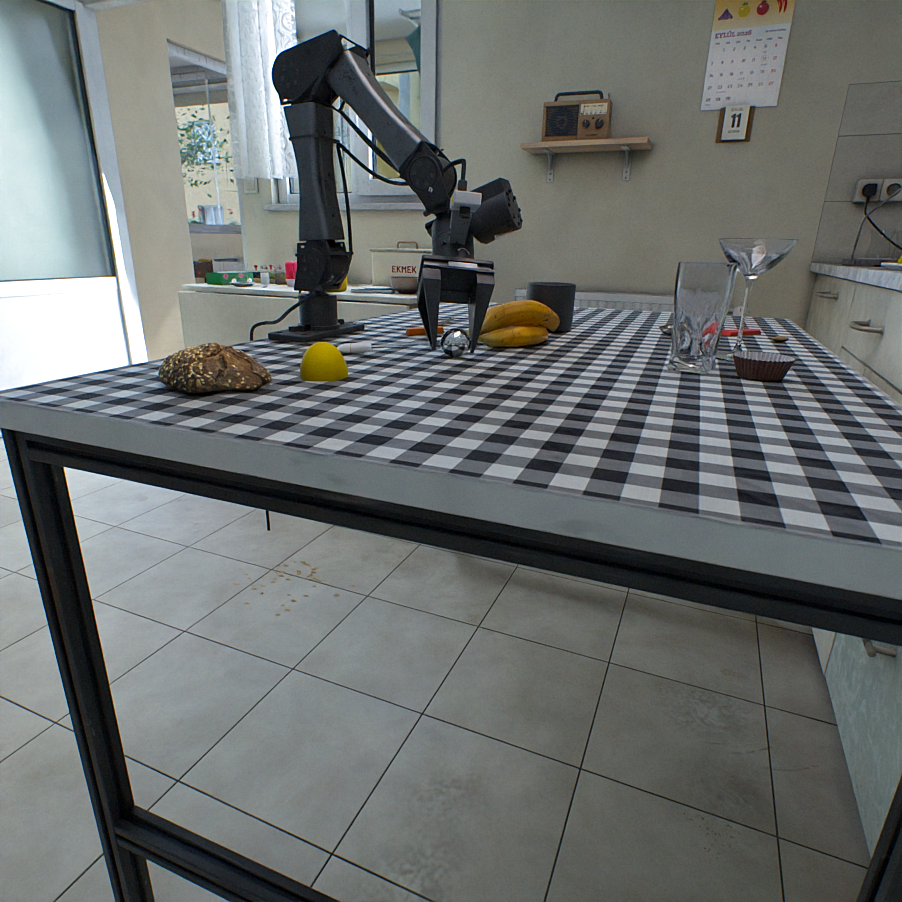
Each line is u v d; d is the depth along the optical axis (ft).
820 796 3.514
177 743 3.788
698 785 3.569
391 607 5.258
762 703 4.229
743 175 6.876
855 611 1.139
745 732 3.971
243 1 8.674
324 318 3.221
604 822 3.326
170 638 4.786
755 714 4.127
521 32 7.351
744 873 3.068
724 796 3.500
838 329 5.264
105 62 10.534
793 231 6.845
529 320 3.017
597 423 1.738
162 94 11.930
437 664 4.554
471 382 2.229
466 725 3.979
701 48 6.679
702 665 4.605
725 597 1.202
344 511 1.519
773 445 1.572
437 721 4.009
